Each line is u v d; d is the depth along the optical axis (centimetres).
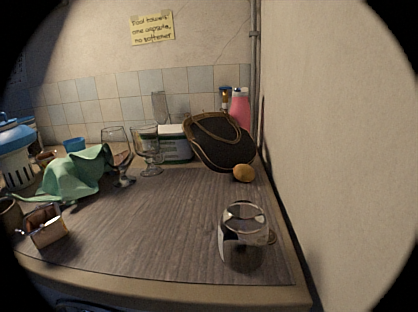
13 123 44.8
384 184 13.0
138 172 55.9
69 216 37.4
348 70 17.0
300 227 31.0
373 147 14.2
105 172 51.3
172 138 57.2
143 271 25.9
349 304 15.7
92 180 44.8
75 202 41.8
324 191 23.0
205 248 29.6
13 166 45.7
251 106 73.3
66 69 75.1
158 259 27.8
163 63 72.2
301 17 27.3
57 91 78.3
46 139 88.5
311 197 26.9
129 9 64.9
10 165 45.0
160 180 50.8
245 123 62.9
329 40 20.0
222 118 58.4
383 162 13.1
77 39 69.9
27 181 49.8
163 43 69.3
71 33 69.0
